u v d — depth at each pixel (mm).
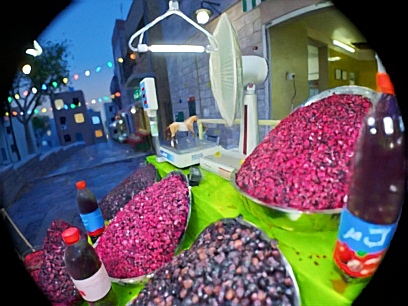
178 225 606
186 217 646
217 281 317
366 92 494
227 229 430
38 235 2385
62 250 800
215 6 2810
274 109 2574
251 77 717
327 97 555
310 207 349
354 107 448
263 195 412
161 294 348
